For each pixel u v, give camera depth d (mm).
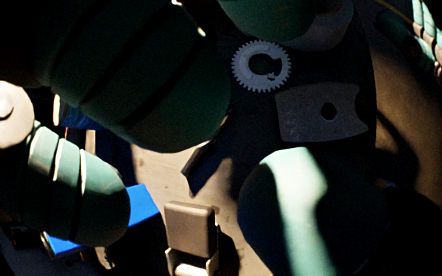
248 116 152
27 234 847
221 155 158
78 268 1225
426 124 418
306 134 117
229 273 149
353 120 105
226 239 153
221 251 153
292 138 120
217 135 161
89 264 1469
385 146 613
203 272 133
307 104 119
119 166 204
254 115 150
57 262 1001
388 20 51
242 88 155
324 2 114
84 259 218
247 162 151
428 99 385
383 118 623
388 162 596
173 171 174
